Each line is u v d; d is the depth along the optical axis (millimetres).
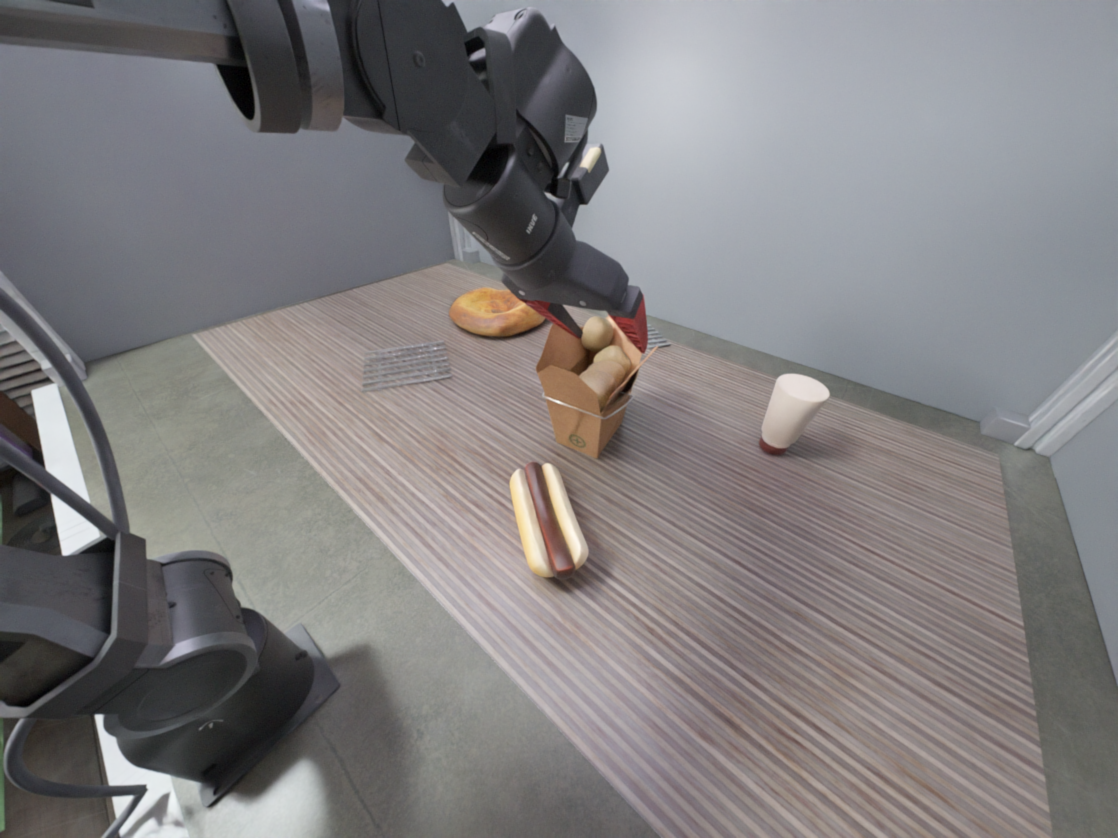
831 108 545
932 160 507
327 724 292
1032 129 445
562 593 375
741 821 255
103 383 641
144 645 184
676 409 615
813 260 647
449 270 1124
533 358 732
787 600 374
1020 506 475
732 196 678
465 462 512
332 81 145
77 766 894
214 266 777
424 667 324
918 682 321
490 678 319
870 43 492
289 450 525
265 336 780
